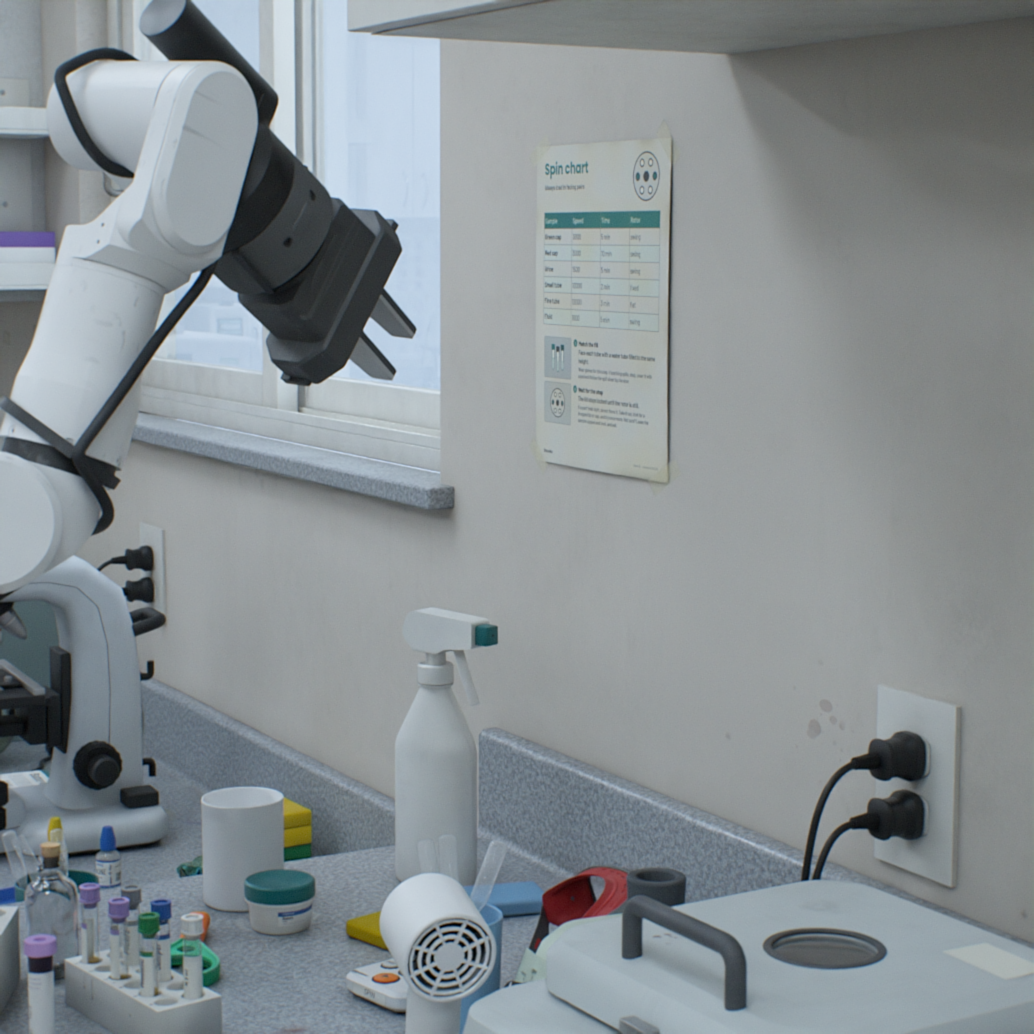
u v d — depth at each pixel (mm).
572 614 1929
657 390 1784
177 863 2378
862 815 1501
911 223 1499
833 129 1568
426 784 1864
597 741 1904
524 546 1998
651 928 1189
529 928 1774
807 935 1183
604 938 1171
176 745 2768
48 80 3143
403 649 2230
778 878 1641
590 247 1865
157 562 2842
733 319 1689
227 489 2627
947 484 1481
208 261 1253
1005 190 1416
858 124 1543
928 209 1483
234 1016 1571
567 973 1159
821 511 1605
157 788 2703
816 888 1263
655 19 1416
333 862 1961
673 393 1769
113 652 2454
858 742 1582
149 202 1209
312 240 1323
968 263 1451
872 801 1512
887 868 1561
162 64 1245
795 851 1641
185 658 2785
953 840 1490
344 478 2261
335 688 2383
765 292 1651
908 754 1502
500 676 2052
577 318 1889
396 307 1434
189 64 1231
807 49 1589
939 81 1466
